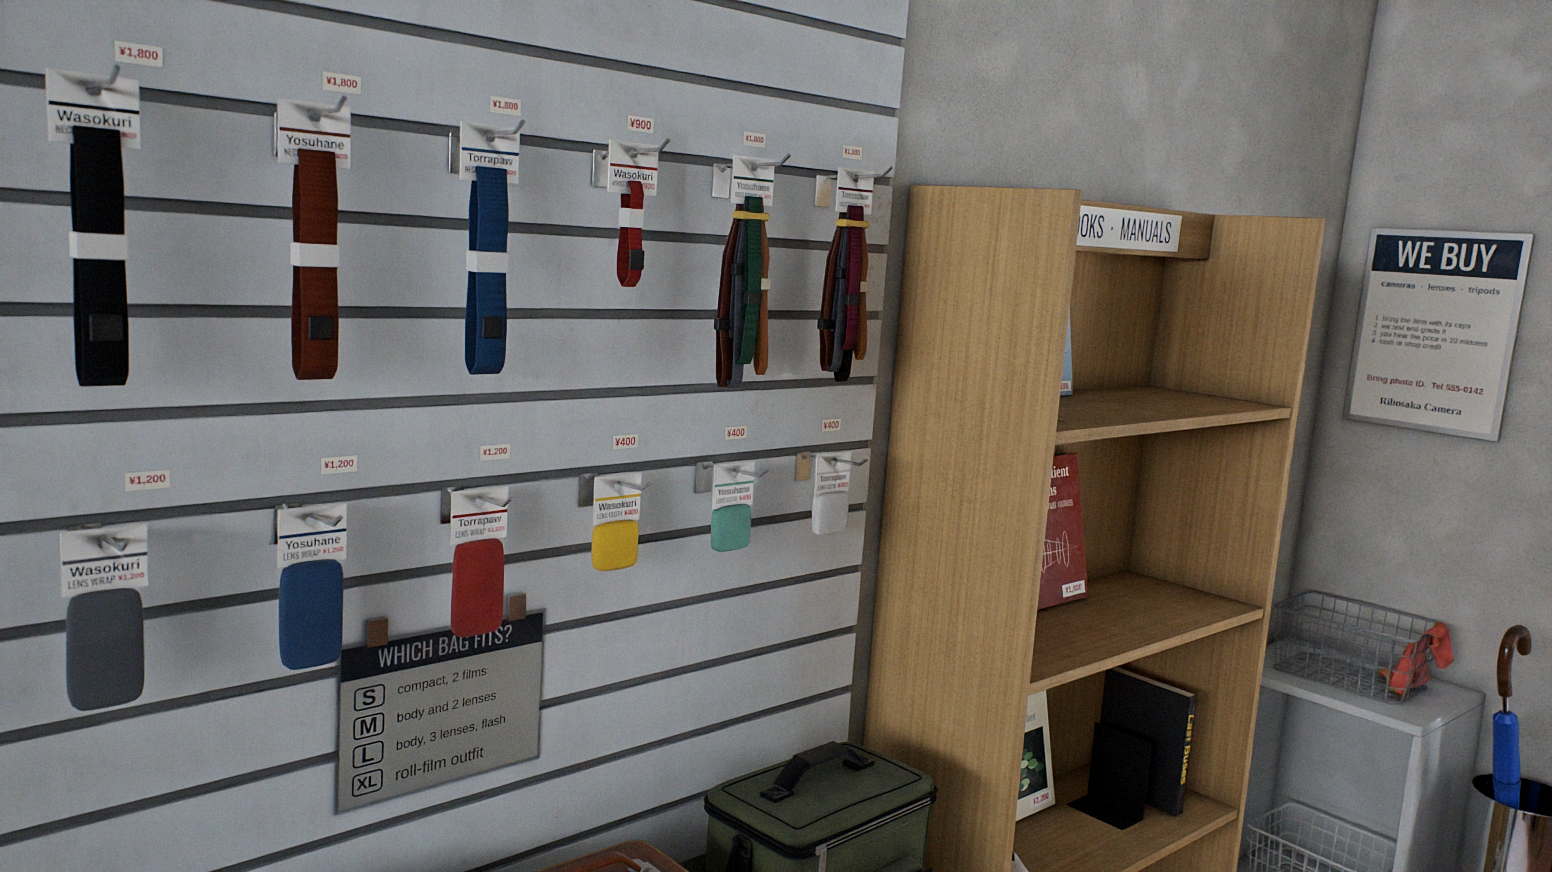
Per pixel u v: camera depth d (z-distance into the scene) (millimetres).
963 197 1860
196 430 1253
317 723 1393
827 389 1856
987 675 1883
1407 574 2937
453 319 1422
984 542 1871
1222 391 2388
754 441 1772
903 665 2006
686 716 1772
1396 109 2893
